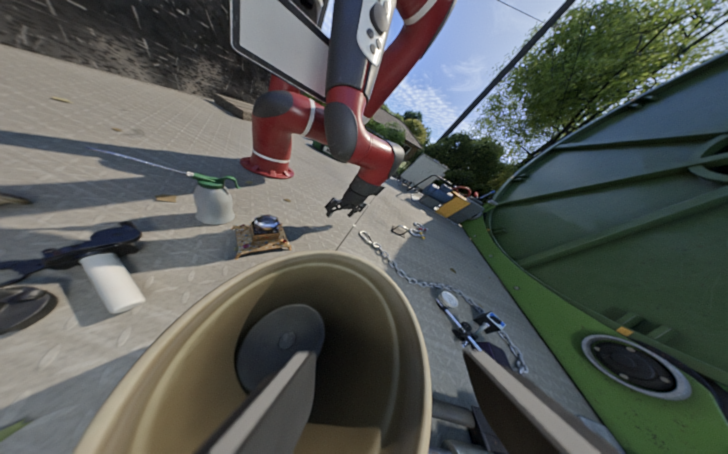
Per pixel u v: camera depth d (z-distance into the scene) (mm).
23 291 164
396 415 137
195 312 111
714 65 883
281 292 242
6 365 148
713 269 494
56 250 191
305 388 51
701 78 893
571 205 959
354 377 190
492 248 1080
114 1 586
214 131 707
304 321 282
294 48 383
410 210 1175
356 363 205
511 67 4350
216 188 290
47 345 164
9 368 148
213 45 866
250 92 1193
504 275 892
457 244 1063
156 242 279
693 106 831
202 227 339
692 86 900
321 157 1174
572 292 698
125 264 239
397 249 646
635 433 386
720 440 324
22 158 284
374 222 741
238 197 458
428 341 378
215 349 159
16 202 226
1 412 133
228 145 667
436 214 1459
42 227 229
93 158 346
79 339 175
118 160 370
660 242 609
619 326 520
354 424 143
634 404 409
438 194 1373
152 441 90
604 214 804
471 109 5063
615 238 705
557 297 661
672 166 698
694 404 361
